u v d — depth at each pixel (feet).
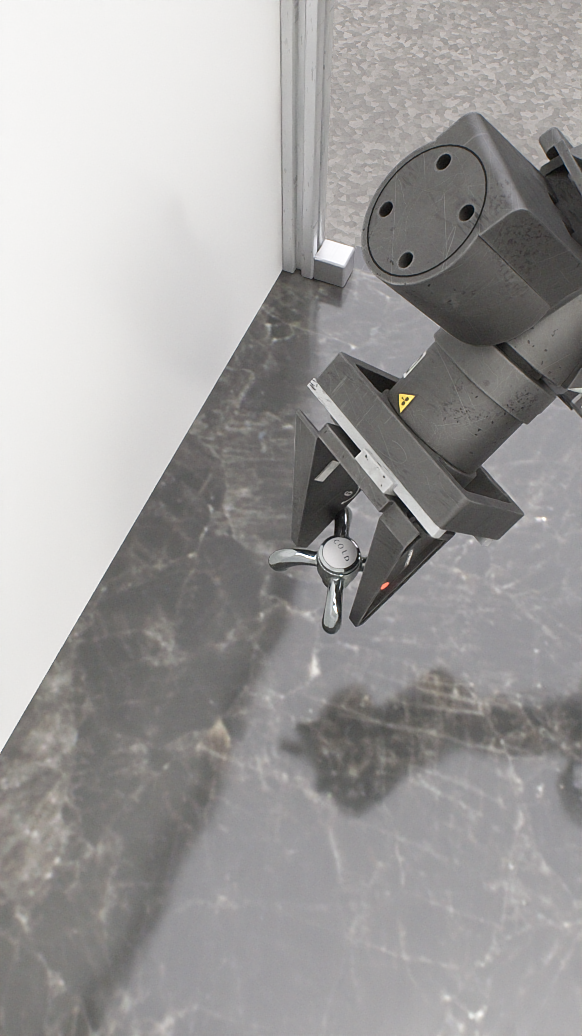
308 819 2.011
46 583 2.005
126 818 2.011
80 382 1.833
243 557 2.333
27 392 1.654
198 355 2.402
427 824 2.006
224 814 2.016
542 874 1.954
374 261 1.192
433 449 1.383
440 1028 1.809
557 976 1.856
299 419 1.487
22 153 1.395
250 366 2.640
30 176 1.435
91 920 1.907
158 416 2.286
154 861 1.966
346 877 1.951
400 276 1.156
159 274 2.006
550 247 1.128
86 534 2.118
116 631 2.231
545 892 1.936
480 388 1.335
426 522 1.345
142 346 2.053
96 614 2.253
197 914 1.914
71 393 1.813
